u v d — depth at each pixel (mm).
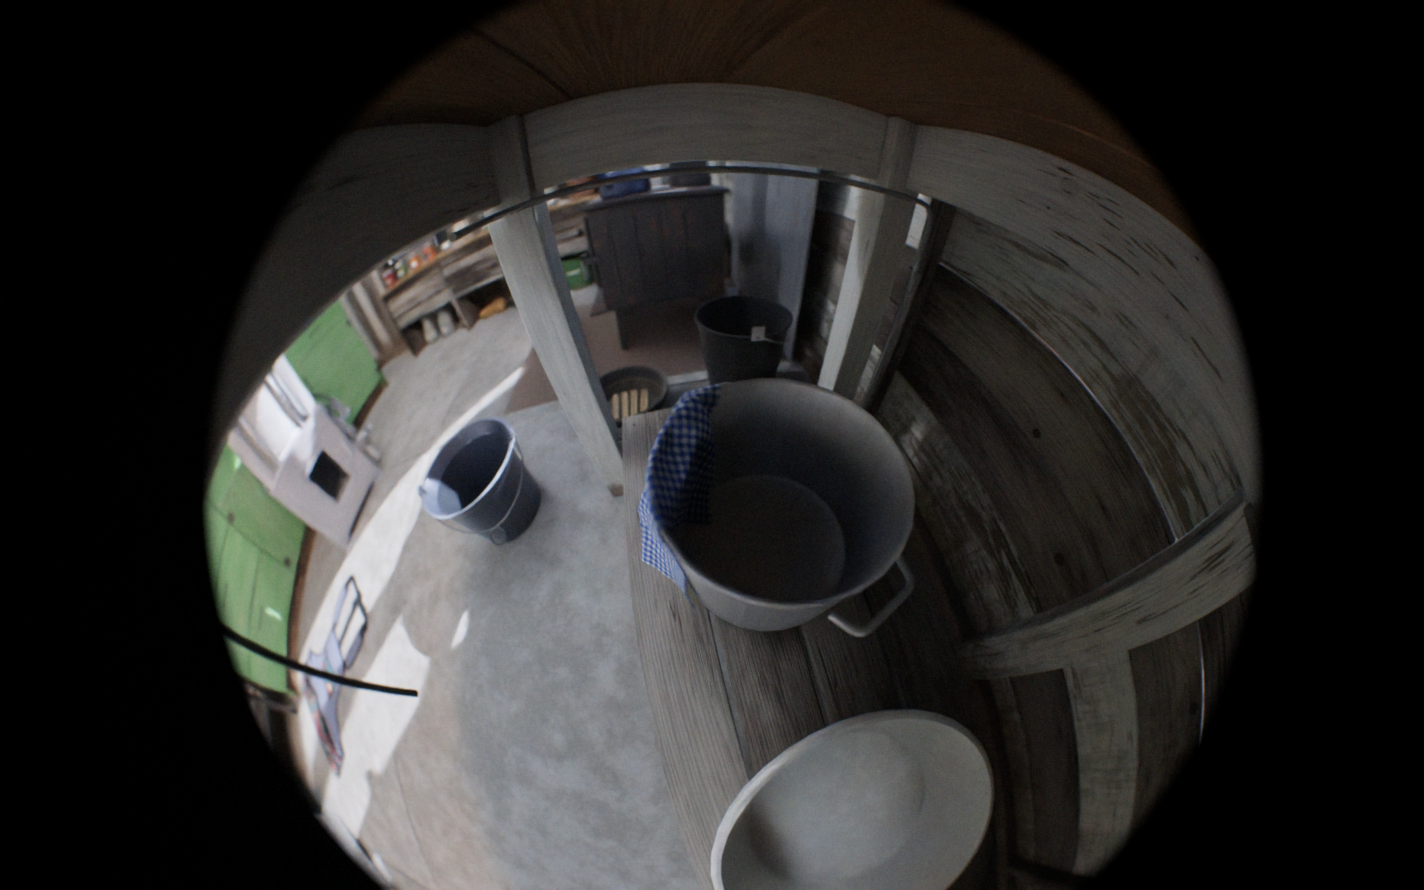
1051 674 290
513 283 302
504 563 674
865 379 803
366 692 357
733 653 404
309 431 388
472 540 702
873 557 336
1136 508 167
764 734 339
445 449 610
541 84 74
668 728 341
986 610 476
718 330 938
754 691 374
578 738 466
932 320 499
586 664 561
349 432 627
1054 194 94
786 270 910
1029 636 321
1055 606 308
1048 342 269
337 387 749
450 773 330
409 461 866
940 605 584
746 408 416
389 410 1088
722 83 159
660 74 120
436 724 398
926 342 537
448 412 1020
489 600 615
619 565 693
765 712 357
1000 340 359
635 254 839
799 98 182
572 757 439
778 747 328
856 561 410
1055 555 316
